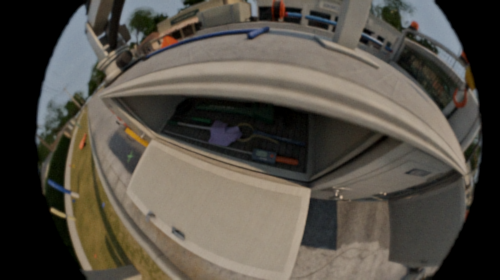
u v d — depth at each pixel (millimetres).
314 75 101
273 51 138
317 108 107
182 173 552
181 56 178
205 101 909
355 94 87
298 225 410
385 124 85
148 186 489
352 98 89
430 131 59
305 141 668
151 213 403
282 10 994
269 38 208
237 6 938
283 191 505
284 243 366
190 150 655
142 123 575
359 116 93
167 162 586
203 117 803
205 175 551
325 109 104
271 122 718
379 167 184
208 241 367
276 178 575
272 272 286
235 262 317
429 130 60
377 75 129
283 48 150
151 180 513
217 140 670
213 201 479
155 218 392
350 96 88
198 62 134
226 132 672
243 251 349
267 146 658
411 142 77
